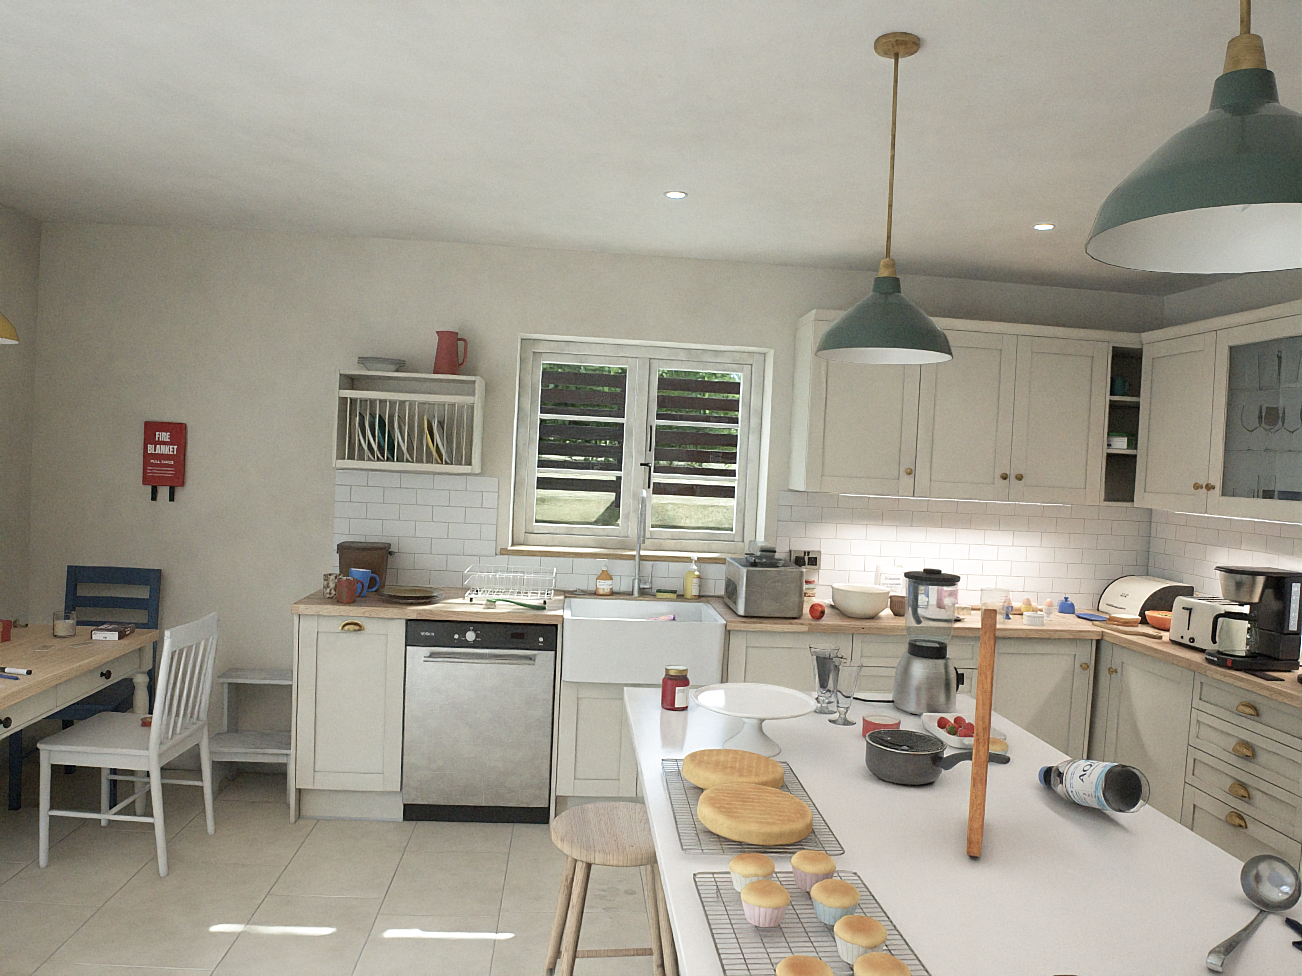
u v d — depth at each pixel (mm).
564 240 4016
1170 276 4025
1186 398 3796
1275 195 763
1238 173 783
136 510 4062
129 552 4066
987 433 4071
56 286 3993
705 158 2829
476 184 3220
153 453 4020
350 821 3673
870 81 2188
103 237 4004
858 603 3840
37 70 2284
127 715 3429
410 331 4144
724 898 1311
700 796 1570
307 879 3147
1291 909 1313
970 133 2485
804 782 1821
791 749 2033
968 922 1263
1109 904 1326
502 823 3751
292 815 3603
